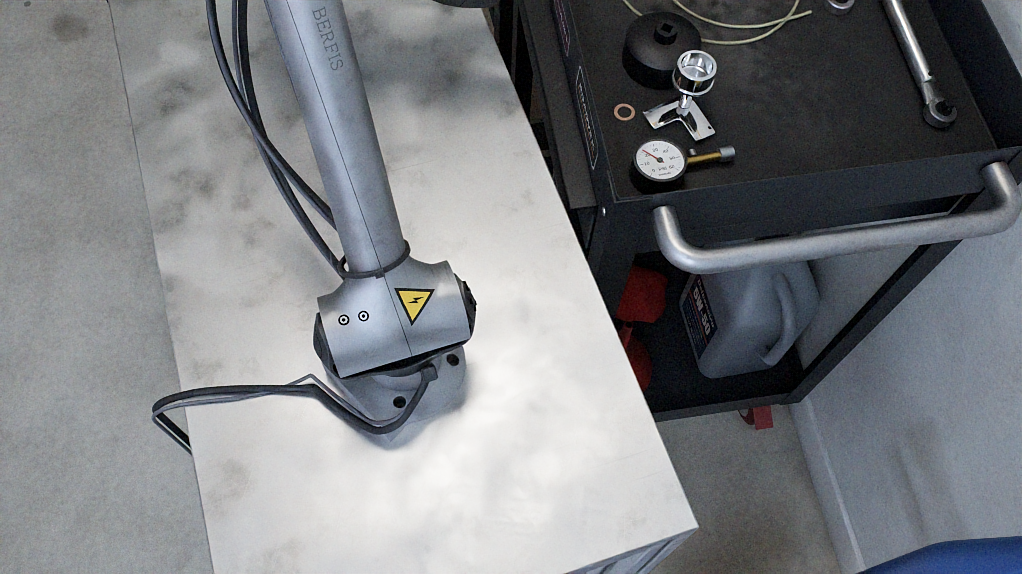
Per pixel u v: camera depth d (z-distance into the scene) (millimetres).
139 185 1846
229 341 786
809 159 907
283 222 841
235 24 634
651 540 718
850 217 993
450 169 871
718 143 914
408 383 729
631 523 723
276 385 761
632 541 717
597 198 888
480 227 843
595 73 950
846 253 816
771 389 1528
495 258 829
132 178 1853
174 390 1651
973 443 1110
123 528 1539
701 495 1586
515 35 1323
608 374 780
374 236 624
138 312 1719
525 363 783
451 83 918
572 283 819
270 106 900
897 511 1325
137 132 882
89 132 1901
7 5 2050
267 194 854
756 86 947
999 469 1065
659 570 1528
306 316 798
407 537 714
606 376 779
